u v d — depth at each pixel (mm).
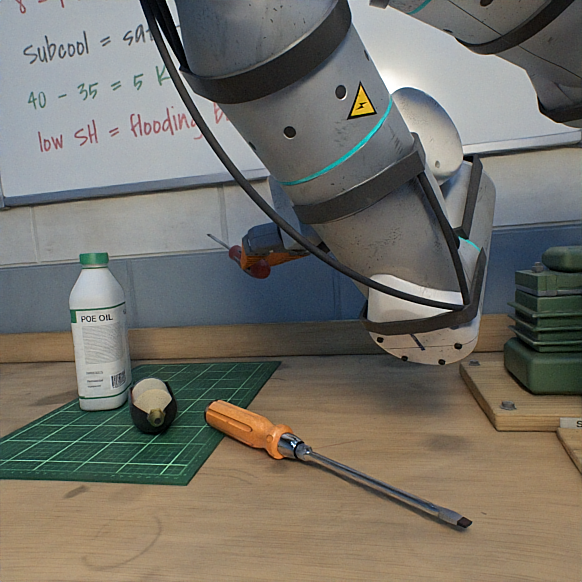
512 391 564
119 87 925
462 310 366
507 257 829
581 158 785
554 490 385
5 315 1069
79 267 1012
